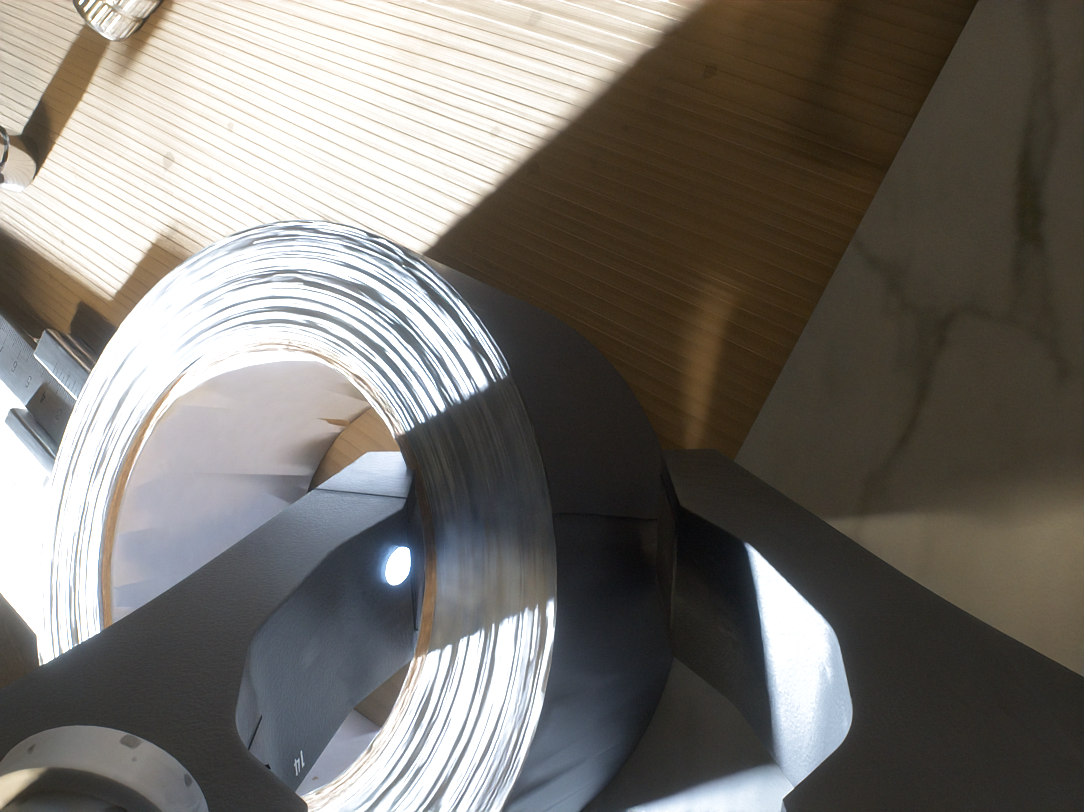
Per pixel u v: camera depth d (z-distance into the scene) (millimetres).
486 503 123
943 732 76
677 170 171
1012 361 137
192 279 162
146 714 80
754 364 160
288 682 100
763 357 159
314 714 107
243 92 236
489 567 121
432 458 129
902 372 145
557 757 125
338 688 113
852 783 71
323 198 217
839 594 97
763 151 163
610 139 179
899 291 146
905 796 70
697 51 172
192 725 78
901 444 143
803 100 161
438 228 199
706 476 128
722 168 167
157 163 250
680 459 134
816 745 97
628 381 172
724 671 118
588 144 182
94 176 264
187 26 250
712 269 166
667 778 156
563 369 143
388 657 123
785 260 159
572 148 184
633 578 138
